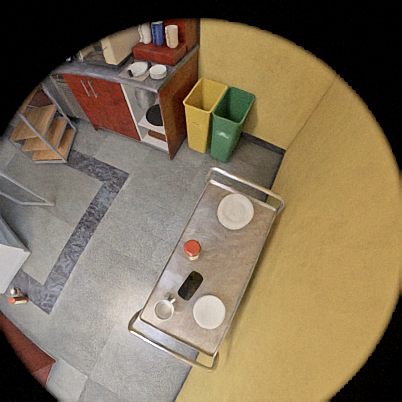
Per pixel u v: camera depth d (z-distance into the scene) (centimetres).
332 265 47.9
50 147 178.5
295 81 129.7
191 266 93.9
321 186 75.8
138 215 192.2
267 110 166.9
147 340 79.1
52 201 196.2
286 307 61.2
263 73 136.3
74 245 184.8
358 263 38.7
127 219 191.2
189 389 122.6
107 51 109.3
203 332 86.8
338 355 31.8
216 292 91.1
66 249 183.8
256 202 101.9
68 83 149.5
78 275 177.8
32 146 184.7
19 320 165.9
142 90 134.3
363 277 35.4
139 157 208.2
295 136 177.9
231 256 95.1
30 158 198.7
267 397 45.1
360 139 56.3
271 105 160.1
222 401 68.0
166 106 142.5
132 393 153.0
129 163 206.4
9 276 169.8
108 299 172.8
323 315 42.3
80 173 204.0
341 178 61.5
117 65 120.3
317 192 77.4
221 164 206.0
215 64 146.8
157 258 182.0
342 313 36.7
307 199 85.3
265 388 48.3
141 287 175.6
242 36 114.2
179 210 193.4
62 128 190.7
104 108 168.3
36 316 167.7
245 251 95.7
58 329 165.4
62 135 209.8
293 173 129.7
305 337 44.6
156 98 182.9
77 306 170.9
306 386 35.0
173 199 196.3
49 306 170.4
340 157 67.9
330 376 30.5
